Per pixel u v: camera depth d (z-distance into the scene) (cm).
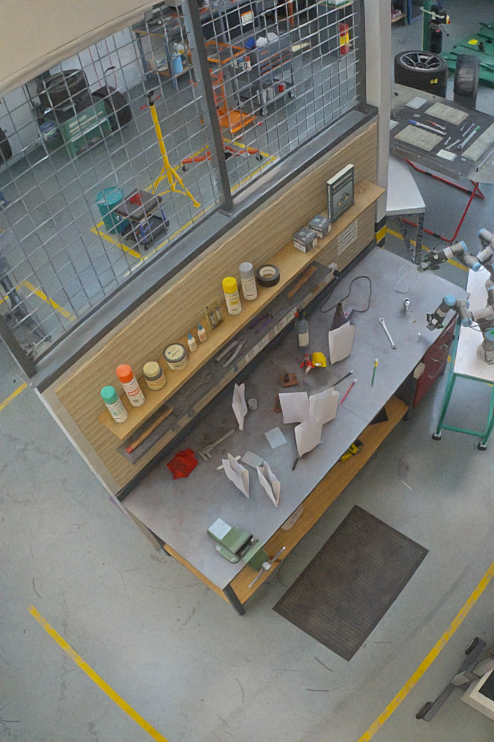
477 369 344.0
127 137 694.6
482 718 296.7
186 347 281.0
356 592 357.5
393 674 323.6
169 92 753.2
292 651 341.1
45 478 432.8
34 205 637.1
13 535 407.3
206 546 297.0
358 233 374.2
